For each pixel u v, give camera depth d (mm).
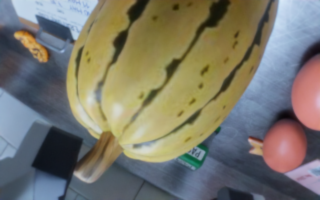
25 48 589
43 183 63
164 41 105
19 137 568
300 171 402
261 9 130
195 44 109
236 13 116
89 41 115
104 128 123
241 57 121
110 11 114
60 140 70
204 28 111
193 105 111
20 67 620
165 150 119
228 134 438
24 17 450
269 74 283
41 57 548
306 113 211
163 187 521
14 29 533
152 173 531
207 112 118
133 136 113
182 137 118
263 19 137
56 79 610
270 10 143
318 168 366
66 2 351
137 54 105
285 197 518
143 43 105
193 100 110
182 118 112
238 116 381
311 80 199
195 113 115
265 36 138
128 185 542
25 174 57
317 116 203
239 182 531
